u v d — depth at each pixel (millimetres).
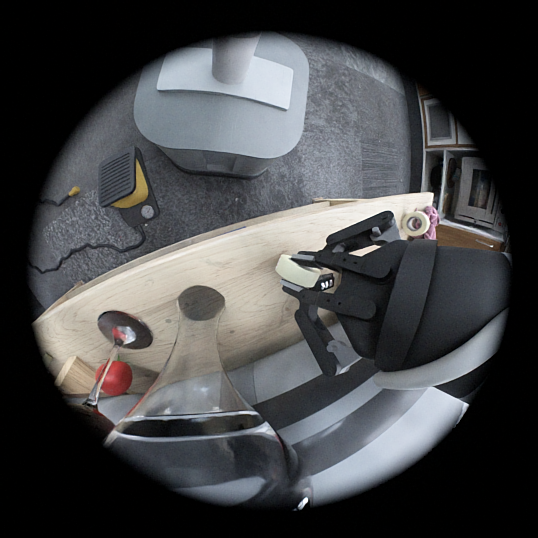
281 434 87
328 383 119
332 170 673
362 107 519
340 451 66
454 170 589
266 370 169
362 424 77
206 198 560
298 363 162
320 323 115
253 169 436
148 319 160
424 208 261
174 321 175
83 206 360
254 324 228
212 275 165
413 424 64
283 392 127
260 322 231
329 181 699
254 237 161
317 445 73
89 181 331
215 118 239
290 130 301
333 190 732
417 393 81
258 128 279
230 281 177
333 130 564
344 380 115
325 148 604
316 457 66
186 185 508
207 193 552
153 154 403
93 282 406
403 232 264
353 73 391
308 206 588
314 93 443
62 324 107
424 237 245
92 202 374
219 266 163
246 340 242
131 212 454
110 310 135
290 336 283
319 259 122
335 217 184
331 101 478
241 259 168
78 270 447
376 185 810
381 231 89
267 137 296
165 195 495
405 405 78
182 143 245
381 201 200
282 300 223
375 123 586
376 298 73
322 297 98
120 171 326
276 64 187
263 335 251
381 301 70
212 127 248
